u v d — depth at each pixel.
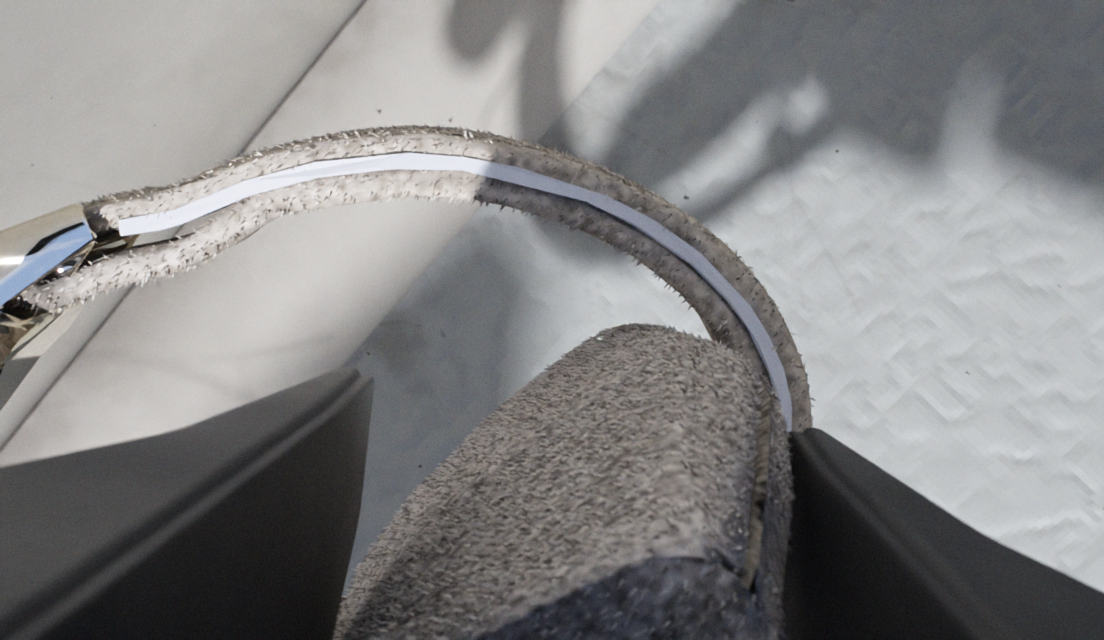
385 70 0.267
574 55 0.251
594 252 0.245
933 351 0.220
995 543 0.075
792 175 0.232
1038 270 0.215
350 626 0.103
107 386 0.287
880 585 0.074
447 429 0.253
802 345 0.229
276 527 0.077
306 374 0.268
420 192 0.117
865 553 0.078
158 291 0.284
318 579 0.090
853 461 0.092
